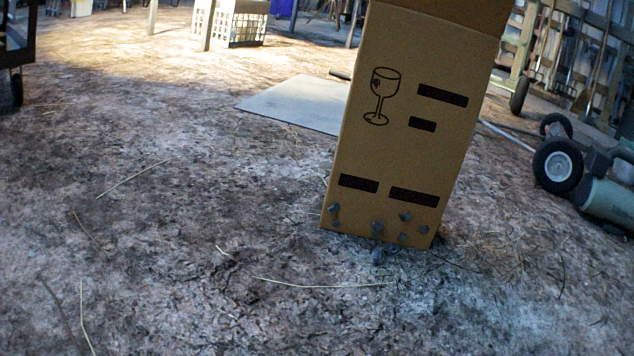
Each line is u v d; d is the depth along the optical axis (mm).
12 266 345
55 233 432
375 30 469
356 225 598
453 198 808
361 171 557
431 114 509
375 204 578
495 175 1002
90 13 2908
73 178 563
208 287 437
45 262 378
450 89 490
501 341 431
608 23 2611
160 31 2204
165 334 354
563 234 753
